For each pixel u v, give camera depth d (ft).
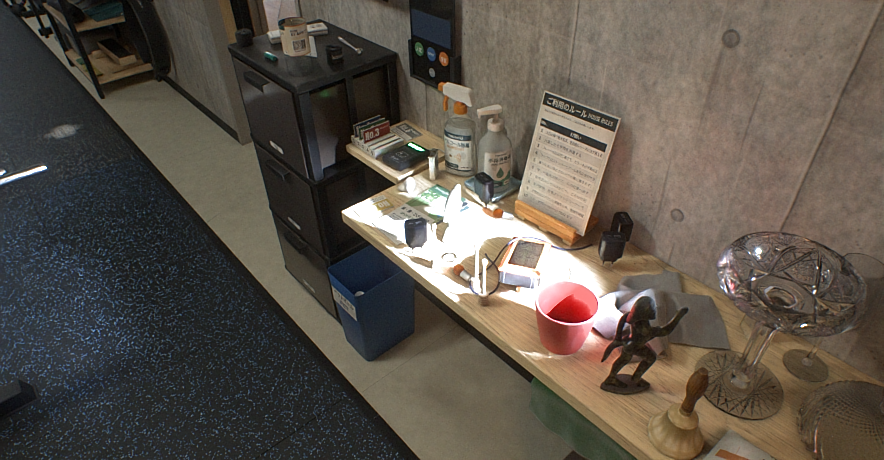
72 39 12.054
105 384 5.922
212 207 8.374
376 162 4.875
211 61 9.194
